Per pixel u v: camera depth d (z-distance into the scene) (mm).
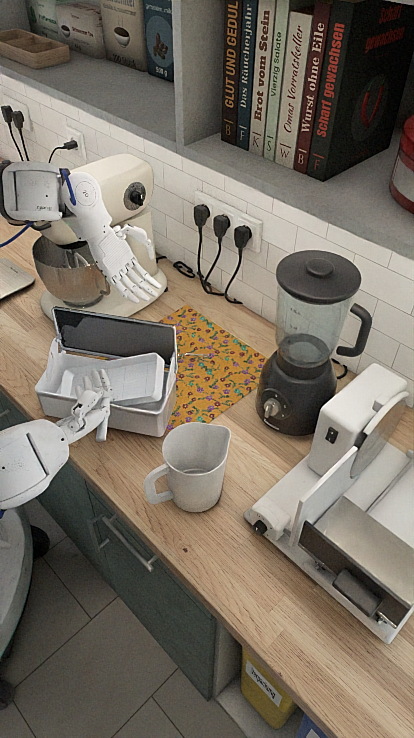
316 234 1130
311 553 886
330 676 803
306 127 719
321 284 891
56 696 1576
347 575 817
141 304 1403
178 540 956
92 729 1518
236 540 957
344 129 711
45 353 1303
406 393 929
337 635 844
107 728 1520
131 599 1548
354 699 782
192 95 789
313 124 710
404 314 1068
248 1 689
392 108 772
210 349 1308
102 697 1574
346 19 610
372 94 715
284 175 758
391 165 782
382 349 1157
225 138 835
